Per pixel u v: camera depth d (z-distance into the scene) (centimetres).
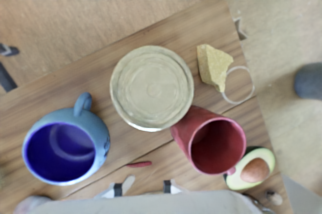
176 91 18.2
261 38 101.4
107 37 85.7
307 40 107.4
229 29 25.9
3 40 78.1
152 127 18.4
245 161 26.6
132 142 26.8
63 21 80.8
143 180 28.6
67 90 23.5
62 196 26.6
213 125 26.8
